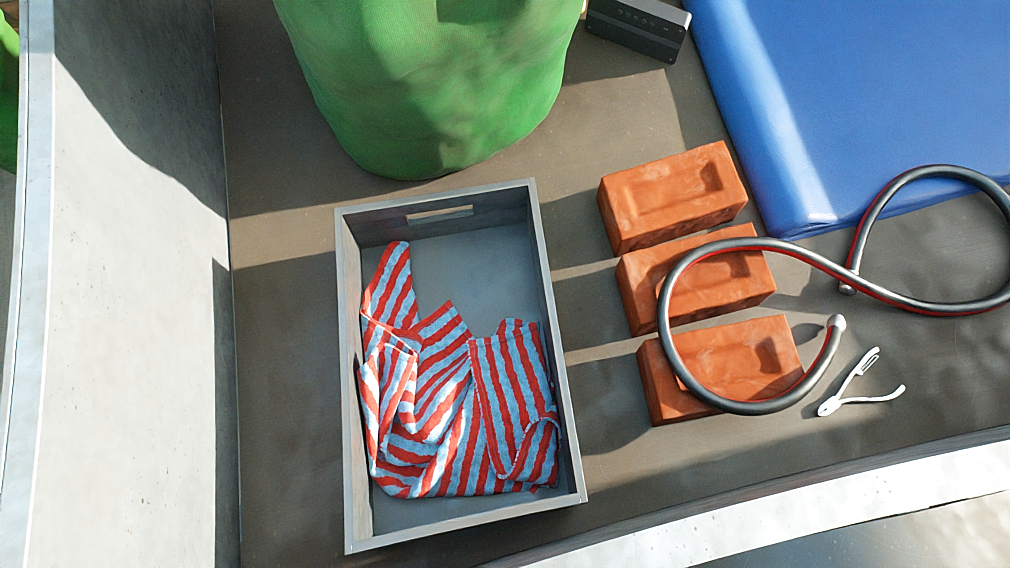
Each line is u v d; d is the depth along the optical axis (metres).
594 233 0.949
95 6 0.722
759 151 0.960
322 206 0.958
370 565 0.791
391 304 0.884
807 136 0.998
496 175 0.981
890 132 1.004
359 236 0.885
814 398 0.869
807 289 0.922
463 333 0.876
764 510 0.497
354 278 0.849
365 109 0.790
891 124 1.009
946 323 0.908
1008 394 0.877
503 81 0.824
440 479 0.773
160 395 0.683
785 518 0.495
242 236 0.939
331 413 0.853
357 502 0.723
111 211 0.661
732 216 0.942
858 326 0.905
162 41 0.867
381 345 0.788
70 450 0.541
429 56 0.705
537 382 0.821
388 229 0.882
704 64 1.040
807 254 0.870
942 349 0.896
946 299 0.920
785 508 0.498
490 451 0.789
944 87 1.032
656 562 0.483
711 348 0.826
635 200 0.907
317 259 0.929
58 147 0.602
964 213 0.965
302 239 0.939
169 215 0.778
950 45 1.058
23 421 0.515
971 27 1.069
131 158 0.720
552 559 0.482
